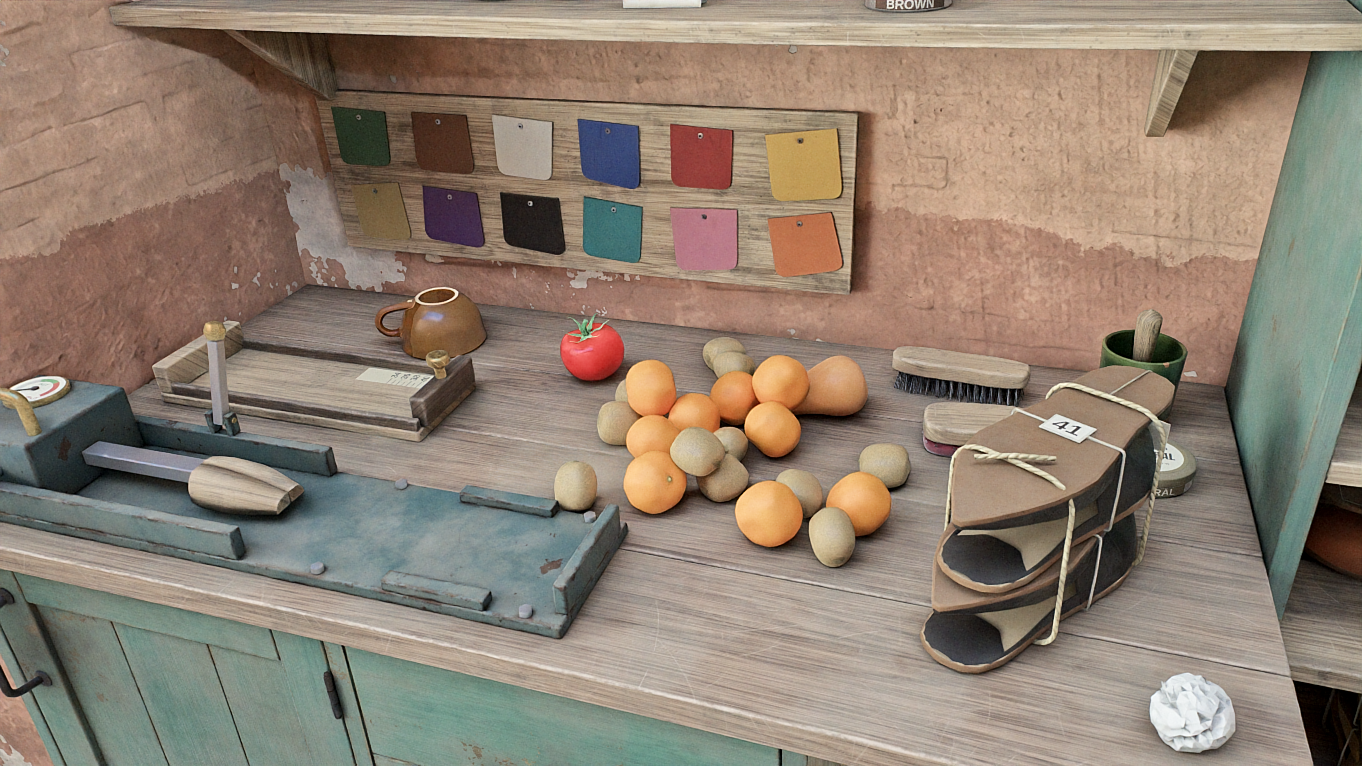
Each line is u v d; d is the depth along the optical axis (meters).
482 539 0.941
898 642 0.822
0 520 1.022
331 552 0.935
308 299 1.477
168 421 1.097
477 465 1.075
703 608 0.866
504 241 1.368
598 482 1.037
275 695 0.999
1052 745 0.728
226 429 1.061
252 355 1.294
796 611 0.858
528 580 0.887
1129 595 0.859
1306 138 0.950
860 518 0.914
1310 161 0.924
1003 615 0.830
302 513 0.990
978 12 0.920
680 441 0.963
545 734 0.879
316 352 1.272
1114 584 0.858
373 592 0.889
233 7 1.134
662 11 1.006
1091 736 0.734
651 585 0.895
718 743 0.812
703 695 0.781
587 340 1.191
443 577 0.896
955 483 0.753
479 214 1.357
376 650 0.876
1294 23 0.806
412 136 1.337
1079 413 0.823
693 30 0.957
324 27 1.085
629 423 1.077
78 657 1.083
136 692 1.079
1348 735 1.134
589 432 1.123
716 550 0.933
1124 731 0.737
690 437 0.962
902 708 0.762
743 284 1.280
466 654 0.839
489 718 0.894
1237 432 1.065
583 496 0.967
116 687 1.088
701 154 1.214
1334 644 0.939
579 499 0.966
